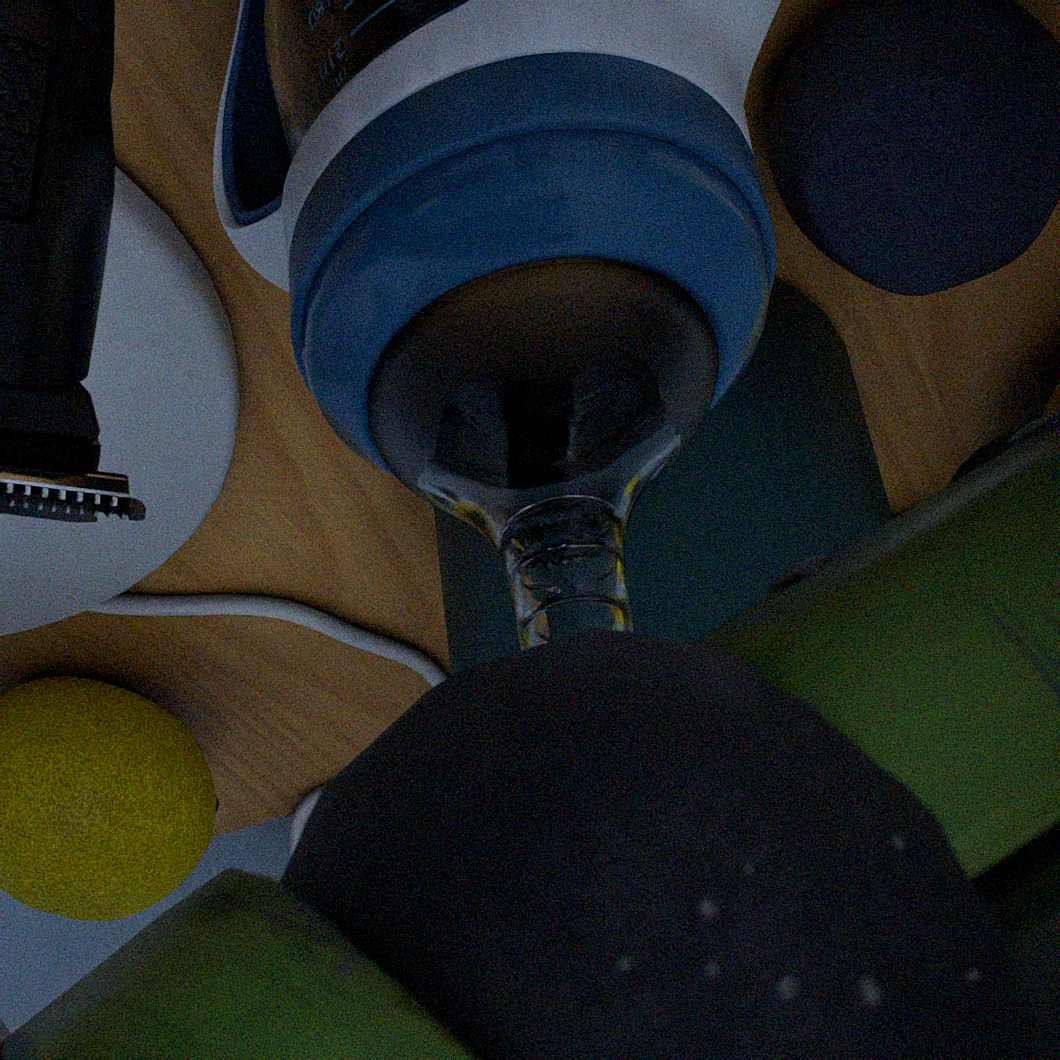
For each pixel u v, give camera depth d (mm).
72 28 172
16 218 155
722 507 321
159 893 498
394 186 201
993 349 385
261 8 272
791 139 299
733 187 201
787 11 299
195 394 365
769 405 335
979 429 412
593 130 193
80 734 477
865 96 285
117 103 314
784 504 322
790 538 318
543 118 192
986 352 386
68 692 489
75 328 158
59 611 446
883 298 368
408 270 199
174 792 487
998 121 290
